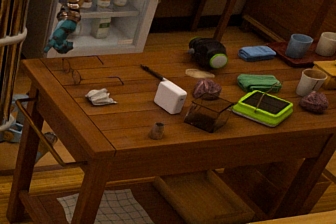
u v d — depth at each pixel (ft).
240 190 8.298
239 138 6.232
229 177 8.841
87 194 6.248
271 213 8.397
